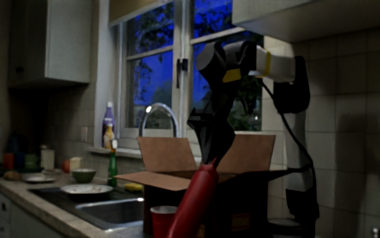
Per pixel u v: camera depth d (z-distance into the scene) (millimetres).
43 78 2487
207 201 736
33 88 3162
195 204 718
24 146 3033
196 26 28116
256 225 1070
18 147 3043
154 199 1143
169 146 1323
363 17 992
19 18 3014
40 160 2684
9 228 1932
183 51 2041
